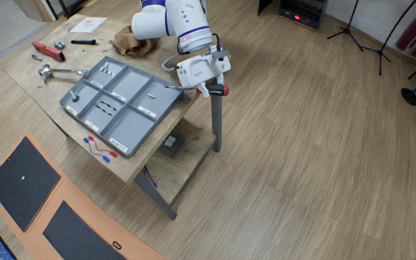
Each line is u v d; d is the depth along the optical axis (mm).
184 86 607
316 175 1367
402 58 2079
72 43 968
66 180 1363
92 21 1072
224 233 1207
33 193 1279
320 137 1512
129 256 1126
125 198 1316
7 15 3096
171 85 739
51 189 1306
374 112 1629
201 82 622
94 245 1130
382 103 1685
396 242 1068
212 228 1223
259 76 1823
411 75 1846
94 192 1332
